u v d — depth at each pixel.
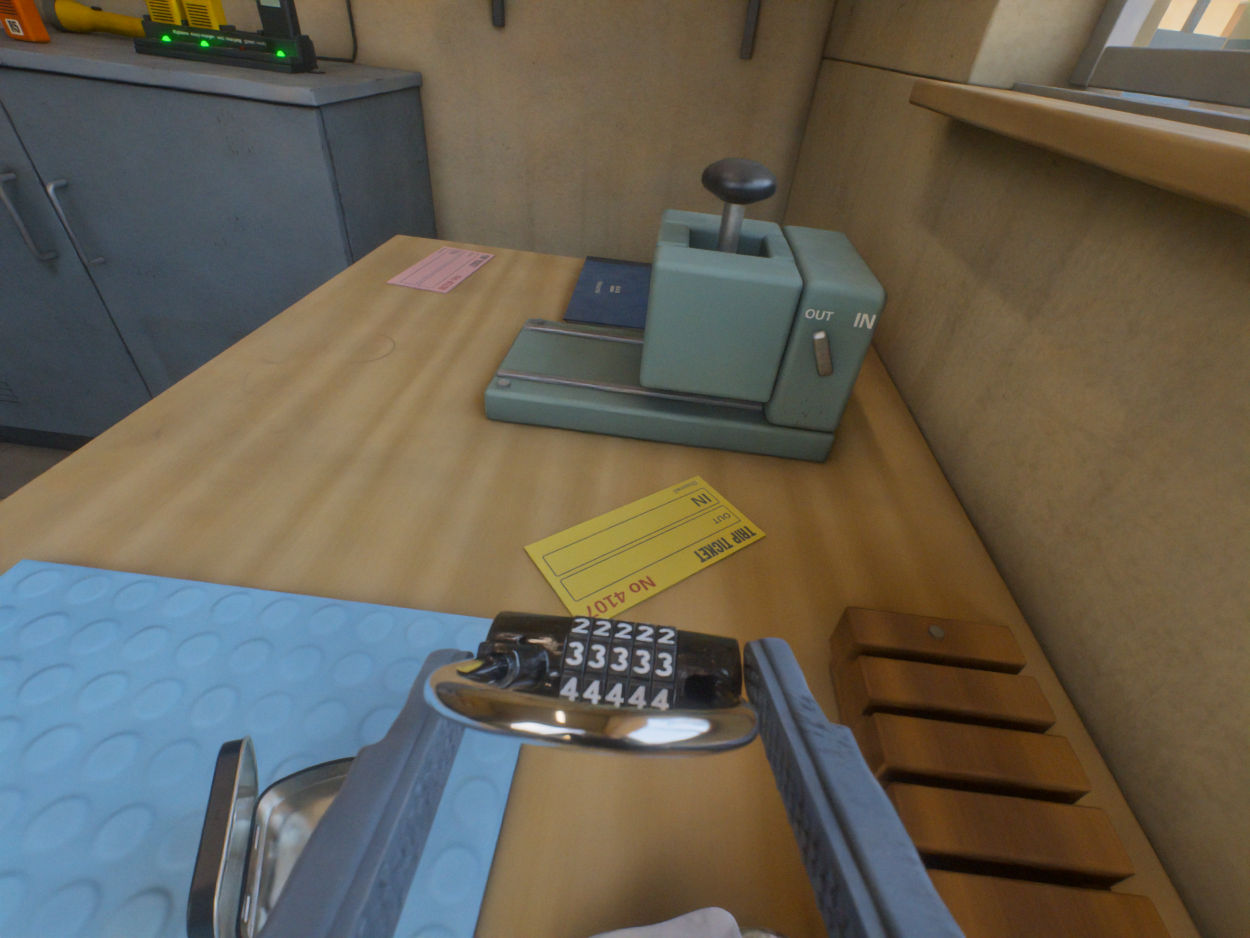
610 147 1.304
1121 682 0.293
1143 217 0.317
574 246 1.449
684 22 1.154
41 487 0.360
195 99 0.918
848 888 0.087
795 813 0.113
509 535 0.370
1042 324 0.389
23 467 1.399
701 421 0.453
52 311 1.183
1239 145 0.220
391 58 1.230
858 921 0.083
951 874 0.206
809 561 0.380
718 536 0.387
